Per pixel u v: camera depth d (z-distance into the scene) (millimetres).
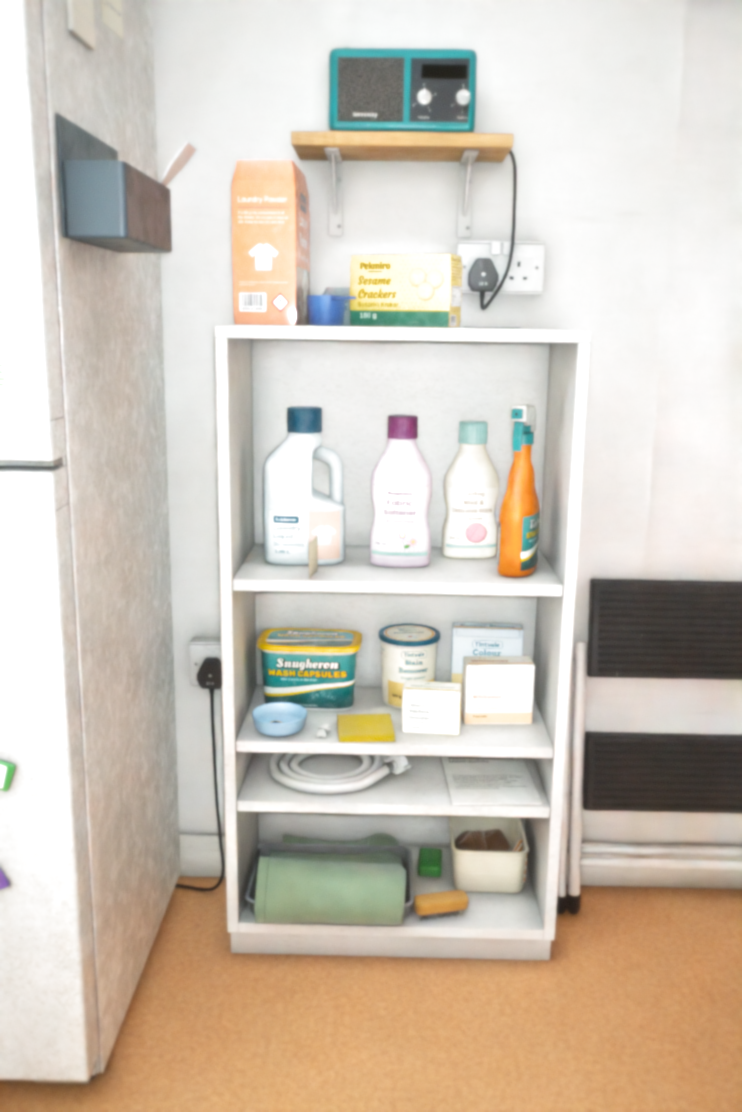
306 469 1597
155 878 1684
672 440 1756
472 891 1771
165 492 1710
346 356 1723
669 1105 1395
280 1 1611
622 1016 1574
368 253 1696
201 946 1737
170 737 1783
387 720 1663
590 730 1881
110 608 1382
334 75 1536
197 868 1948
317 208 1681
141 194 1211
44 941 1272
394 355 1721
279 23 1618
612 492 1779
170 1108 1378
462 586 1539
